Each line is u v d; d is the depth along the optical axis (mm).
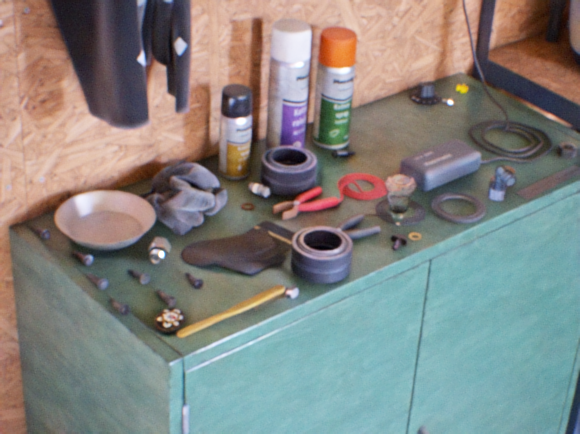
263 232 1975
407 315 2058
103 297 1828
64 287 1881
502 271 2195
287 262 1941
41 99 1886
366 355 2032
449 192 2140
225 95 2046
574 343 2512
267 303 1851
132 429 1875
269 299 1836
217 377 1803
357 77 2344
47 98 1893
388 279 1976
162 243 1904
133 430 1874
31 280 1961
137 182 2093
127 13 1736
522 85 2487
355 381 2046
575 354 2538
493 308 2233
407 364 2128
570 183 2215
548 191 2186
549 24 2605
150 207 1967
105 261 1902
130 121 1828
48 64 1865
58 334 1955
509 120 2376
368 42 2319
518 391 2447
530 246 2219
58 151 1955
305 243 1927
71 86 1913
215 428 1855
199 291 1861
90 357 1897
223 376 1811
